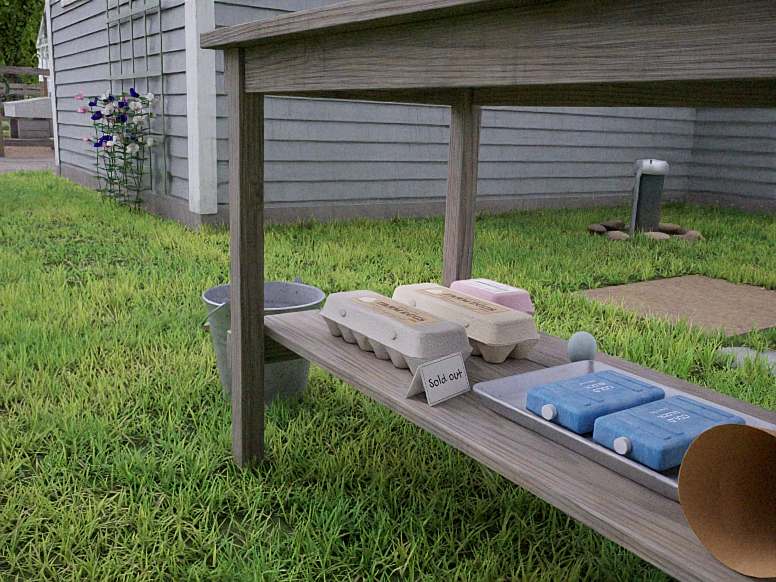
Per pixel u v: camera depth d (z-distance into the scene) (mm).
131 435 1463
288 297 1781
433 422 909
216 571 1005
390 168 4592
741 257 3767
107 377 1742
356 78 909
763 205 5826
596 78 608
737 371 1952
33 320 2232
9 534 1066
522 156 5196
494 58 705
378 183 4568
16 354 1918
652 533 672
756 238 4639
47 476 1273
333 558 1078
